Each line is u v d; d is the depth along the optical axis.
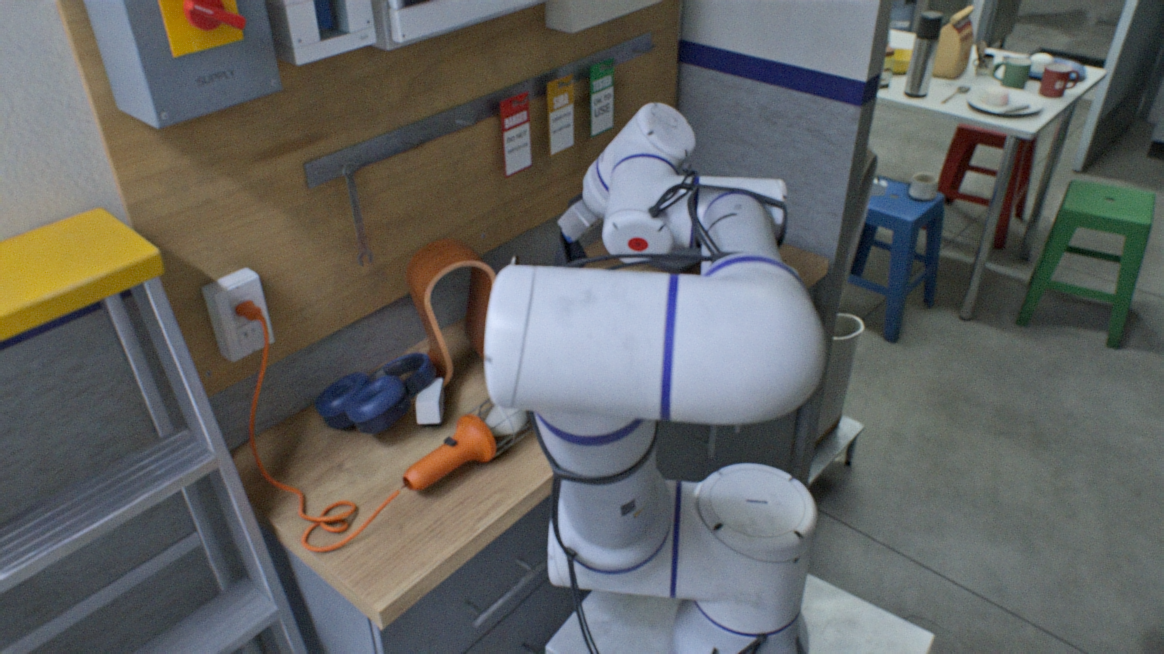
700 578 1.222
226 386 1.411
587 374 0.710
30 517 1.138
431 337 1.573
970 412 2.897
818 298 2.051
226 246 1.323
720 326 0.696
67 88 1.104
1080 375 3.045
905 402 2.941
